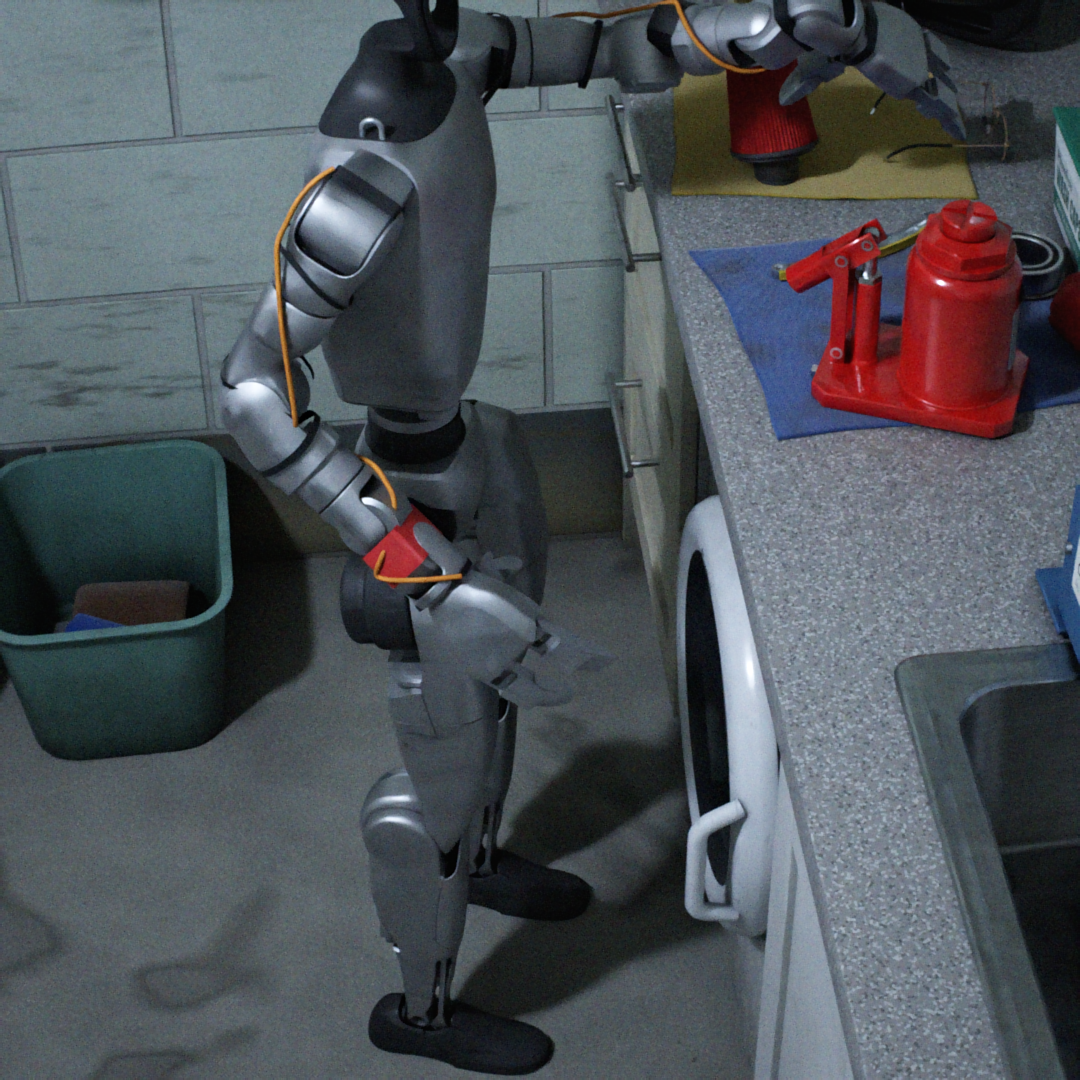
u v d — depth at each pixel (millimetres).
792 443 1994
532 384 3152
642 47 2141
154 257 2972
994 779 1811
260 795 2950
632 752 3001
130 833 2900
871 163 2349
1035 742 1795
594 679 3107
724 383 2061
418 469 2211
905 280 1973
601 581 3259
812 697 1754
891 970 1547
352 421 3166
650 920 2781
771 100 2261
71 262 2964
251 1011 2679
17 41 2759
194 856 2870
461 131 2026
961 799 1665
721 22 2083
